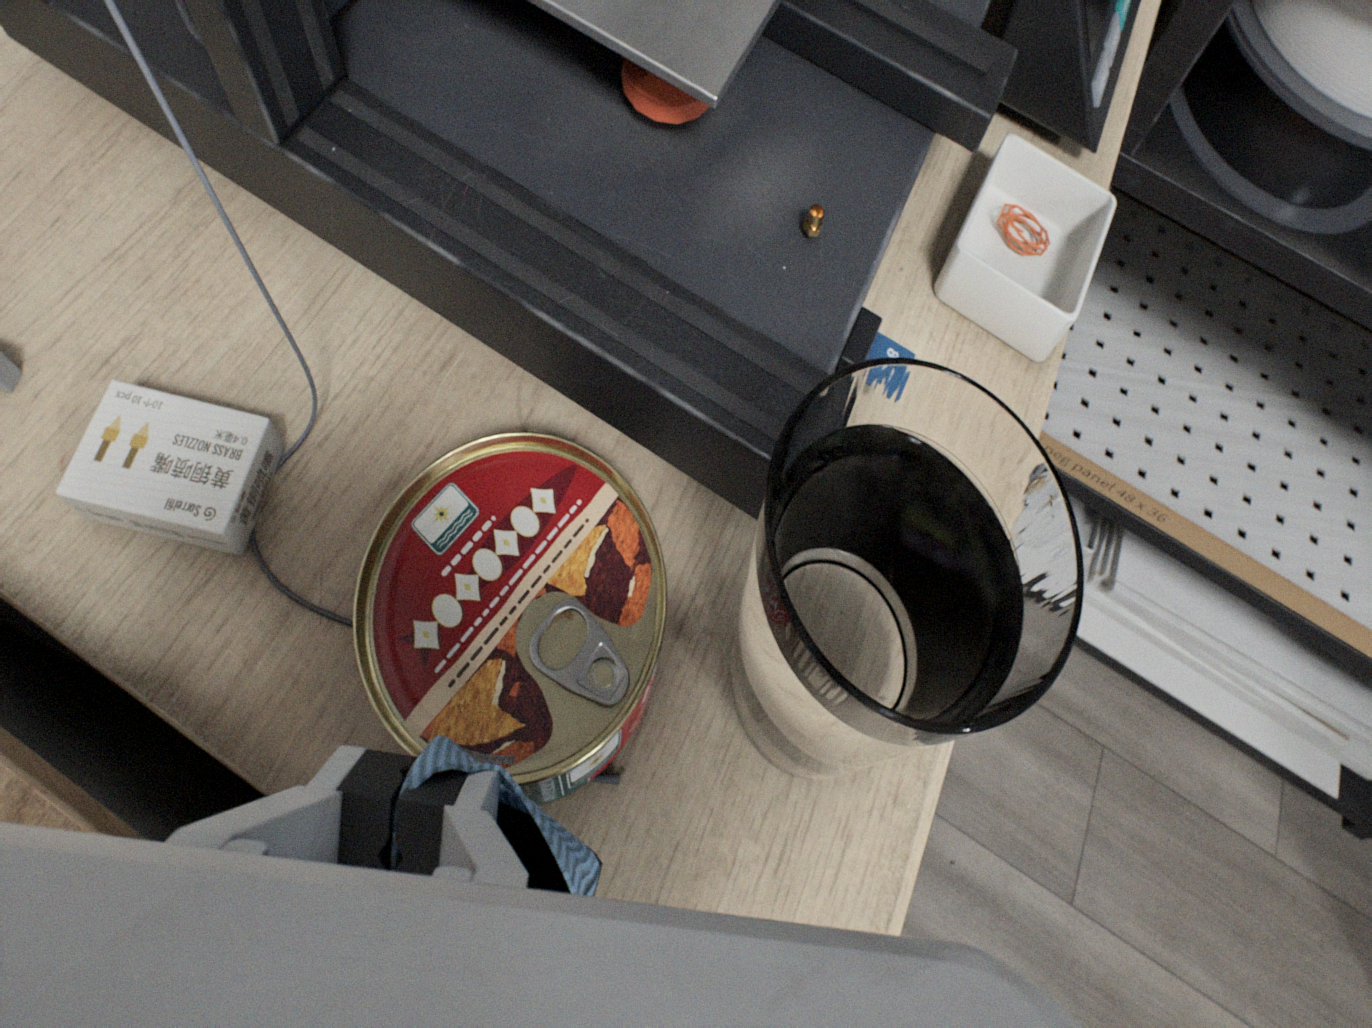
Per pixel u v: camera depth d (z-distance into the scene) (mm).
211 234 335
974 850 1004
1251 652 1004
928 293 371
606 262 289
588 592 259
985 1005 93
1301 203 600
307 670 273
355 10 330
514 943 90
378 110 303
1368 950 1017
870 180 330
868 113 345
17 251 320
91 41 307
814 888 267
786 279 305
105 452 275
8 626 534
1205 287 980
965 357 360
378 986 81
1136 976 971
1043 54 381
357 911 90
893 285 370
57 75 356
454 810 130
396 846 134
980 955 102
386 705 238
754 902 263
